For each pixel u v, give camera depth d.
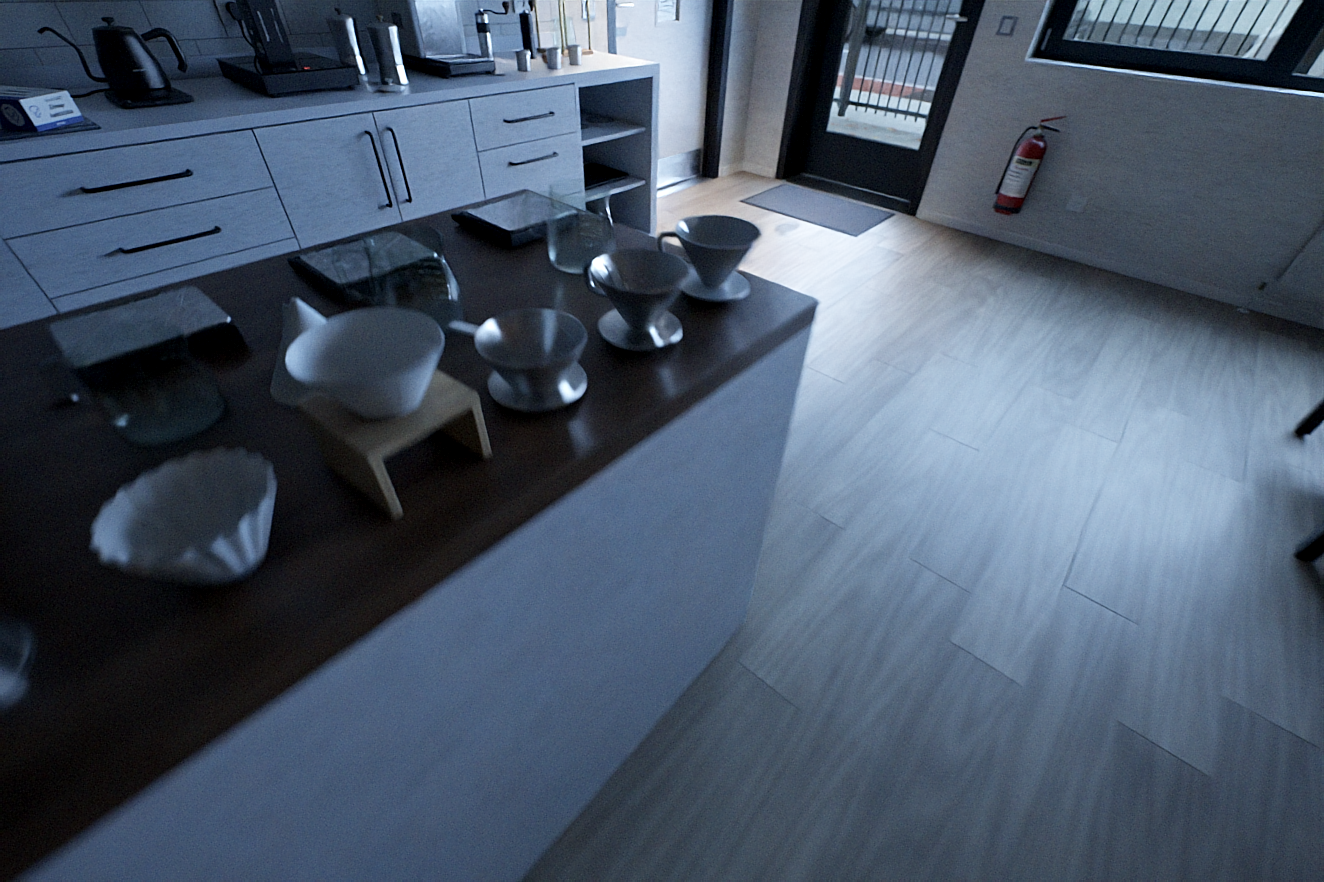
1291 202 2.662
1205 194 2.836
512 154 2.195
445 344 0.709
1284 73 2.580
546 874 1.033
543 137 2.264
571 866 1.044
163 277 1.564
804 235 3.456
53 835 0.330
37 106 1.320
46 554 0.452
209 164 1.529
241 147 1.563
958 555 1.630
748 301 0.829
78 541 0.462
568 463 0.555
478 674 0.600
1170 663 1.400
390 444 0.457
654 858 1.058
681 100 3.775
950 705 1.299
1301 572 1.633
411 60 2.106
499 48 2.586
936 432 2.054
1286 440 2.101
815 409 2.130
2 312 1.364
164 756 0.362
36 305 1.403
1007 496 1.820
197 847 0.417
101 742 0.350
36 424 0.567
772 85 3.983
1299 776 1.213
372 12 2.178
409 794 0.606
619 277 0.722
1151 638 1.451
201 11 1.831
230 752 0.400
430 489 0.521
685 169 4.119
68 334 0.636
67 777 0.335
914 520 1.726
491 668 0.615
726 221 0.828
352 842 0.566
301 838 0.503
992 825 1.121
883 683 1.332
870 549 1.634
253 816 0.446
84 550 0.456
